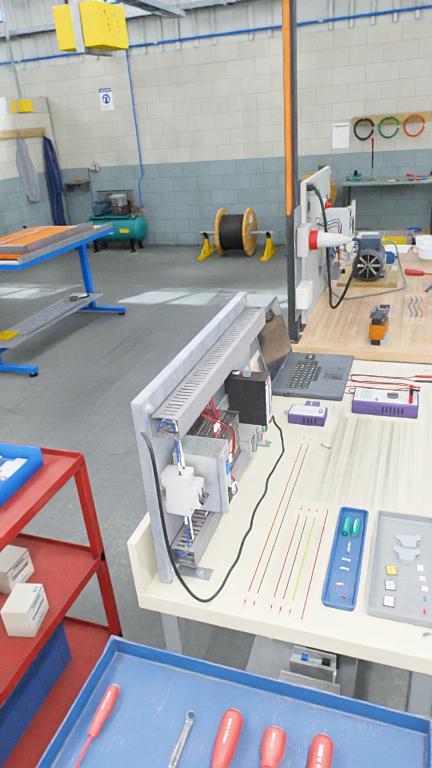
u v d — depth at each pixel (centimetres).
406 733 83.3
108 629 188.7
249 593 105.4
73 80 788.8
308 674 159.0
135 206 809.5
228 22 693.3
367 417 161.9
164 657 96.0
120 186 836.8
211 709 89.0
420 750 81.0
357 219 747.2
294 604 102.3
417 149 687.7
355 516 122.5
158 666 96.7
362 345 211.1
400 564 108.8
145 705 90.4
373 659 94.6
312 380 181.7
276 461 143.7
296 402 173.5
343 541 115.7
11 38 791.1
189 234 834.9
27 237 475.6
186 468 99.2
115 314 559.7
